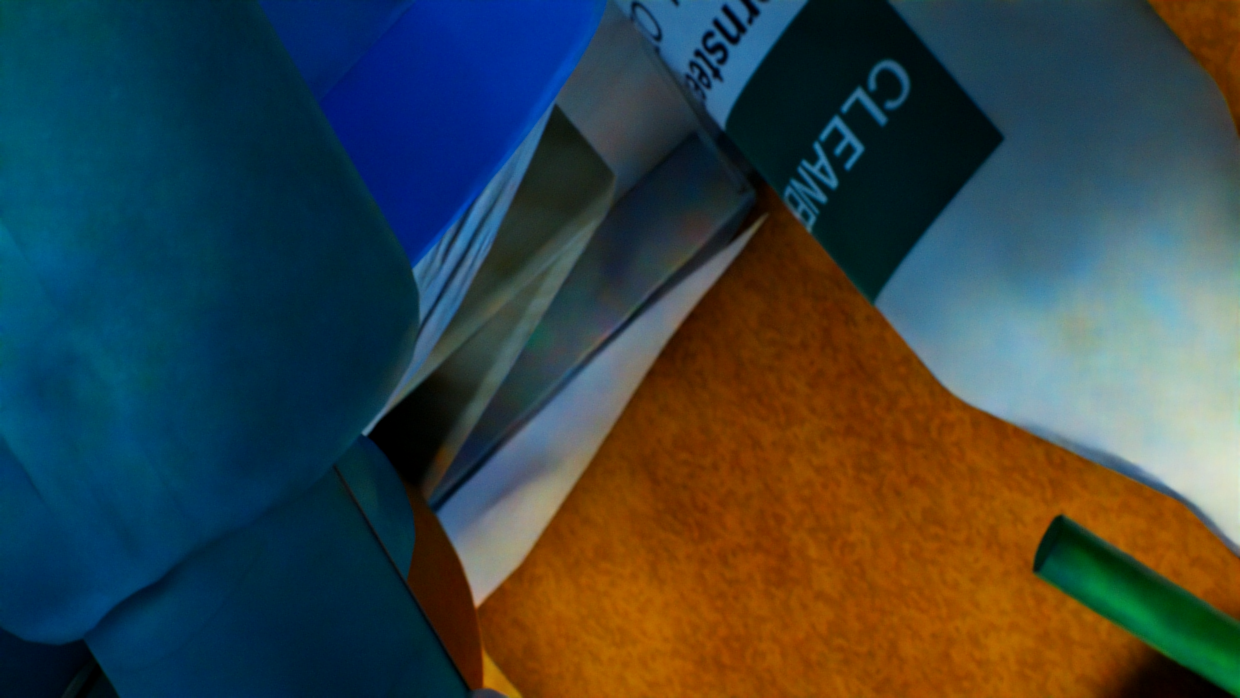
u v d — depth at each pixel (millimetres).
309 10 217
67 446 154
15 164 151
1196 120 639
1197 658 631
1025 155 629
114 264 153
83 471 154
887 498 1175
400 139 277
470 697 164
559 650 1342
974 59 631
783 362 1178
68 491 155
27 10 152
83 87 152
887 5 633
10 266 152
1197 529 1087
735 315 1183
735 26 644
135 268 153
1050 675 1163
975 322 639
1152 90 636
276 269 156
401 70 277
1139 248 630
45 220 152
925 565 1179
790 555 1223
